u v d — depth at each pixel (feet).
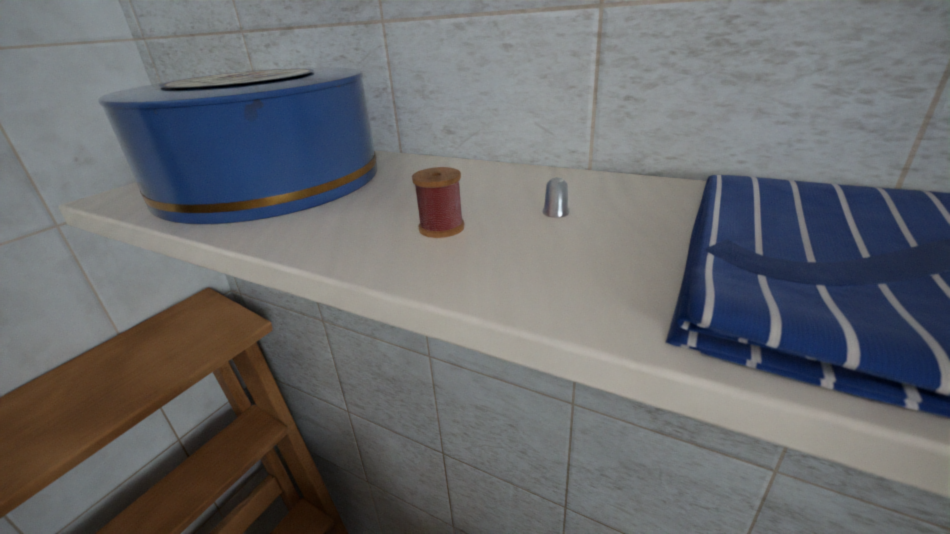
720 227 0.775
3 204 1.686
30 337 1.831
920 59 0.836
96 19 1.824
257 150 0.978
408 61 1.353
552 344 0.600
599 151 1.202
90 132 1.877
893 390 0.472
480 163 1.345
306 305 2.272
